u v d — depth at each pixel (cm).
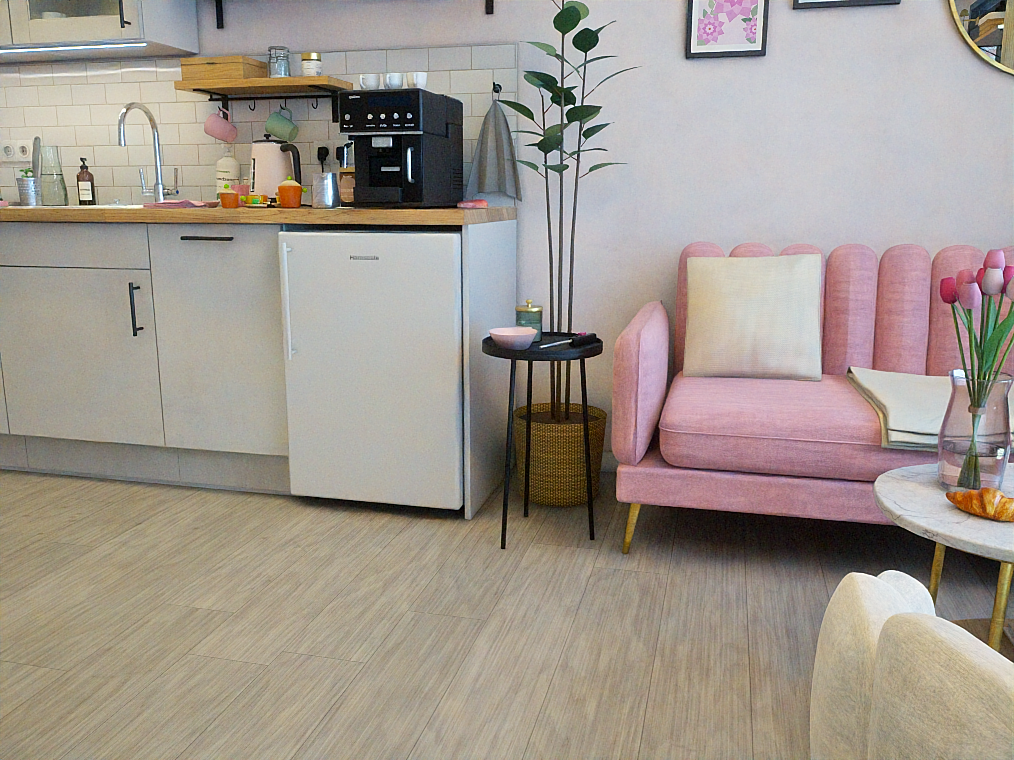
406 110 249.6
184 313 271.6
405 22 294.3
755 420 212.2
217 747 153.2
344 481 264.8
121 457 296.4
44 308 284.3
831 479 213.3
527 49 286.1
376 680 174.5
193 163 323.3
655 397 228.2
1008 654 152.8
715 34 269.2
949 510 141.1
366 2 296.3
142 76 321.5
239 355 269.7
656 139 281.6
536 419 280.4
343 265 250.8
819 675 66.3
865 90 263.8
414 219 242.7
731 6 266.5
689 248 270.4
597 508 270.8
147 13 286.2
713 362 249.0
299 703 166.5
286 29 305.2
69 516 264.0
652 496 222.8
